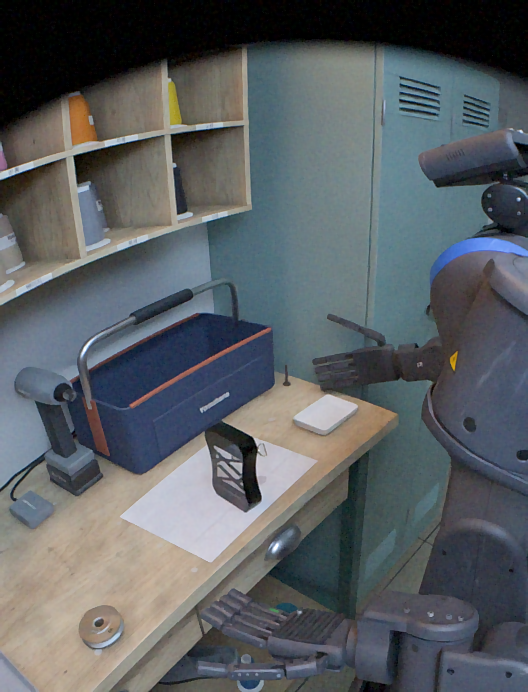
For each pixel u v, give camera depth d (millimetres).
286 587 1664
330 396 1081
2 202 548
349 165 707
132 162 578
